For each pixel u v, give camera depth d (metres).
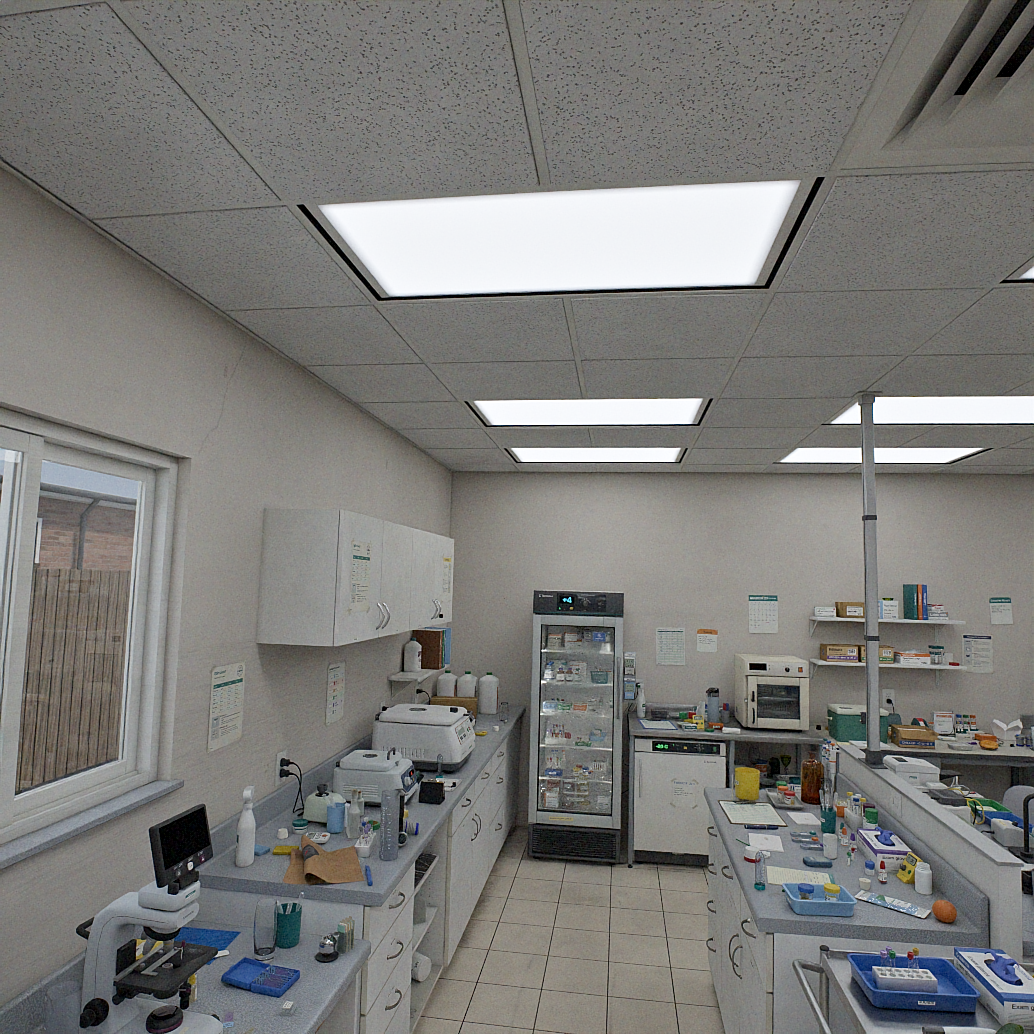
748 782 3.157
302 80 1.227
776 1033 1.985
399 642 4.388
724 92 1.231
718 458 4.797
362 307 2.274
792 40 1.105
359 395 3.382
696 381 3.003
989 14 1.050
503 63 1.176
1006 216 1.602
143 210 1.684
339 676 3.440
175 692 2.159
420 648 4.454
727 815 2.929
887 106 1.259
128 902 1.579
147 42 1.146
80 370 1.758
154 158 1.468
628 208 1.653
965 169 1.436
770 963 2.010
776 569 5.271
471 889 3.648
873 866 2.334
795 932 2.006
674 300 2.153
